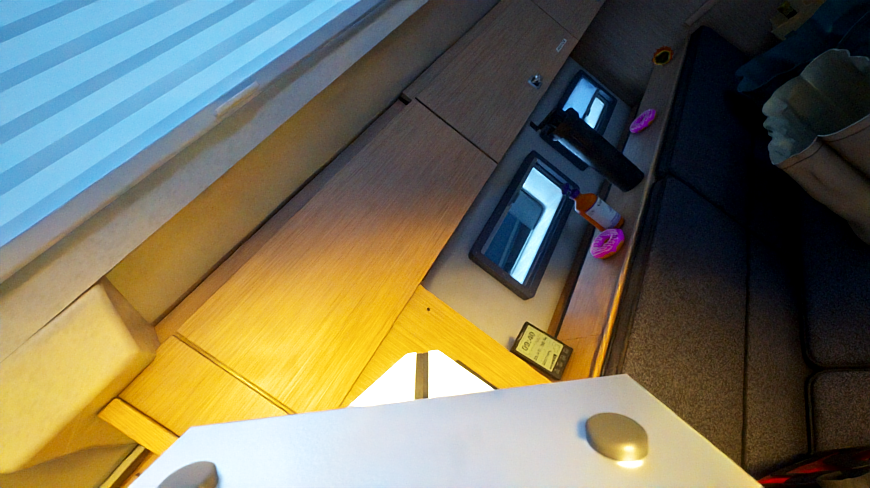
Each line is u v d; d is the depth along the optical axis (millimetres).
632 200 1058
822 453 615
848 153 718
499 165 1386
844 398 692
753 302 847
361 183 642
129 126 367
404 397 78
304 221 576
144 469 559
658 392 649
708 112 1168
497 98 874
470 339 626
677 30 1587
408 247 629
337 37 549
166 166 399
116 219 368
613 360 691
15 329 318
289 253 548
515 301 1176
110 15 365
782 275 924
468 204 715
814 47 1102
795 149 911
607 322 774
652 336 702
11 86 314
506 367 632
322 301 539
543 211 1584
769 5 1390
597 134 1075
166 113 391
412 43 723
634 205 1029
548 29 1089
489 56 926
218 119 412
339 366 514
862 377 692
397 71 724
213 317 479
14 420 319
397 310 578
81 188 340
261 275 521
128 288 412
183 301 502
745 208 1013
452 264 1139
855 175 739
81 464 489
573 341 856
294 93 496
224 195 473
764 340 800
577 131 1062
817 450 683
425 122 755
